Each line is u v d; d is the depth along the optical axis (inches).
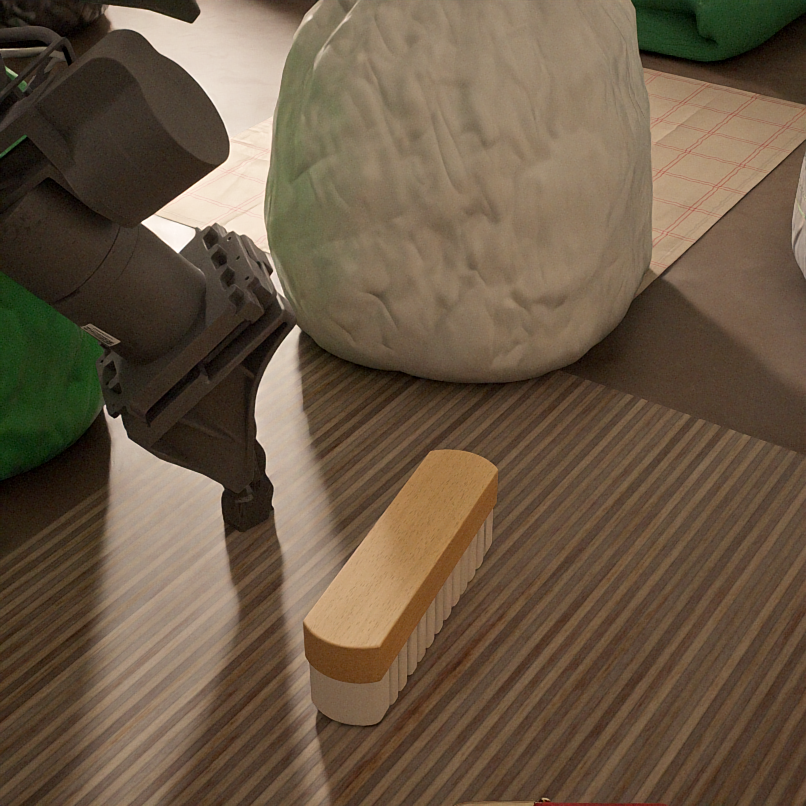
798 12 54.25
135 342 25.44
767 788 23.79
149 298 25.01
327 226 32.17
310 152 31.92
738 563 28.71
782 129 47.50
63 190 23.70
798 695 25.60
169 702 25.56
